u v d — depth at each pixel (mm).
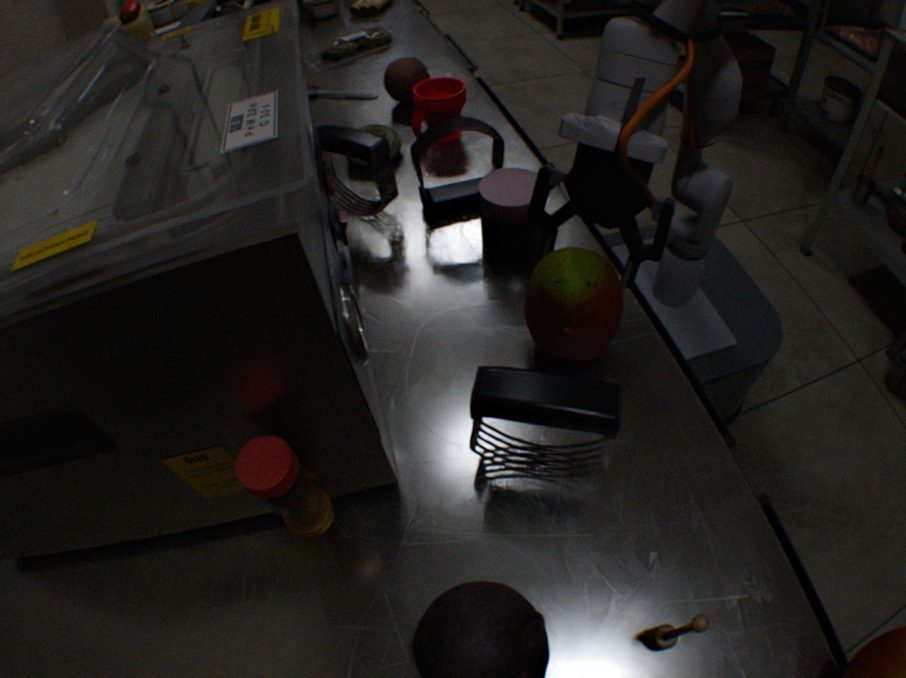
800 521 1023
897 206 1324
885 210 1313
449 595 342
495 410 378
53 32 903
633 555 409
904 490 1010
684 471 452
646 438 478
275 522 454
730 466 449
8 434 267
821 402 1212
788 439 1160
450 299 614
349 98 987
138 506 378
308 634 387
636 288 680
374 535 442
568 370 537
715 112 699
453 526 442
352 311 359
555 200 718
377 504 461
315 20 1385
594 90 421
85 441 300
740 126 2113
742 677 327
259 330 269
